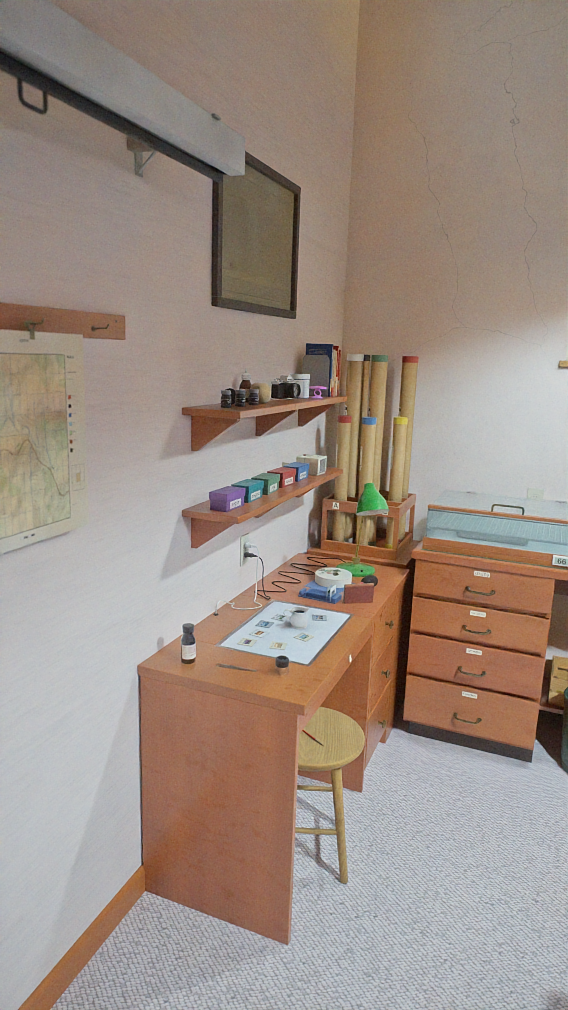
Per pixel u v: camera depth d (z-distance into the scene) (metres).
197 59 1.900
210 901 2.040
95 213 1.580
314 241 2.886
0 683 1.470
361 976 1.870
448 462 3.308
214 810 1.966
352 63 3.067
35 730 1.593
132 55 1.638
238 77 2.125
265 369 2.569
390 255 3.224
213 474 2.276
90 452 1.663
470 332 3.153
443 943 1.985
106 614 1.803
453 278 3.135
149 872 2.114
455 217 3.082
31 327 1.405
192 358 2.062
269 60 2.308
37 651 1.568
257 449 2.586
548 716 3.282
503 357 3.119
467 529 2.805
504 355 3.115
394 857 2.320
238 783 1.913
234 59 2.090
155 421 1.914
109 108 1.321
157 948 1.935
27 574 1.509
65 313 1.494
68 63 1.150
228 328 2.256
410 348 3.272
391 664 2.920
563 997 1.829
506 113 2.923
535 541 2.687
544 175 2.913
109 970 1.861
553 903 2.146
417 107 3.054
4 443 1.356
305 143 2.675
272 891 1.941
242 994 1.805
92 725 1.802
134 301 1.759
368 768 2.816
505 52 2.881
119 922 2.015
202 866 2.025
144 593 1.964
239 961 1.903
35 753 1.603
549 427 3.101
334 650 2.117
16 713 1.527
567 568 2.643
